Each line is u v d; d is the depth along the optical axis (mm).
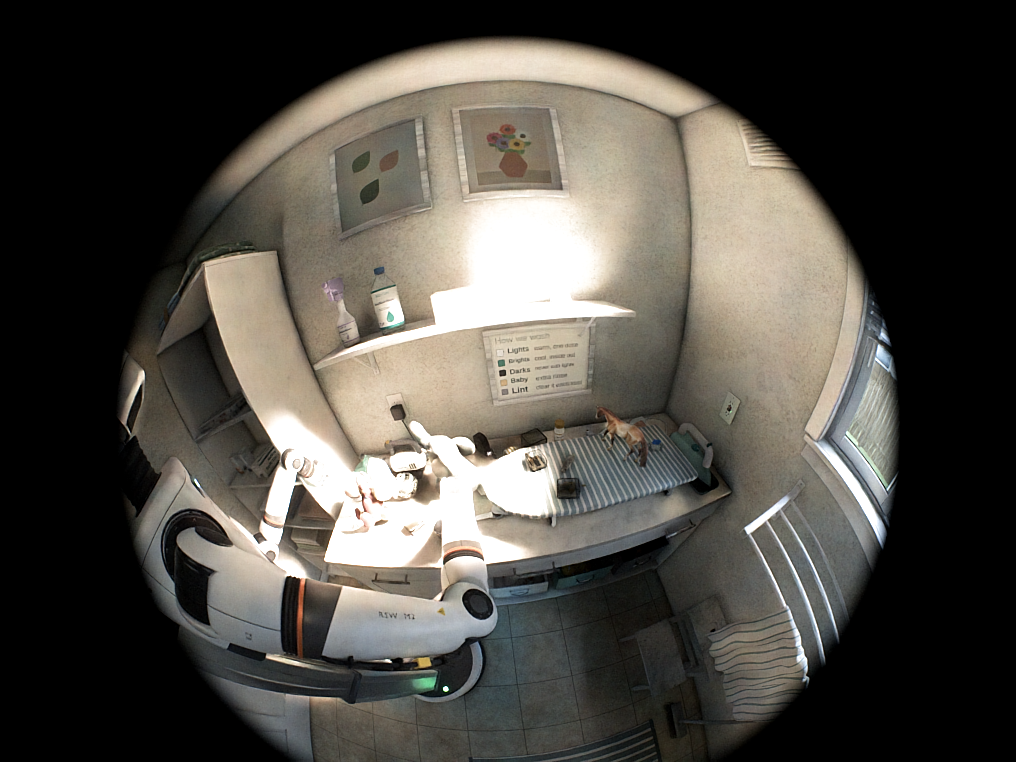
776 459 427
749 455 556
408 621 185
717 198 314
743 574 508
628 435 660
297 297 562
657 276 672
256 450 851
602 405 1030
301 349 665
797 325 263
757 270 333
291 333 597
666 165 353
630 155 359
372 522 697
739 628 243
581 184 466
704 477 687
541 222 560
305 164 225
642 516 665
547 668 858
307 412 707
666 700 500
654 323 797
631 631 935
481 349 823
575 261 649
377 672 393
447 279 655
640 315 776
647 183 429
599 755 323
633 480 655
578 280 692
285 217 343
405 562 627
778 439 417
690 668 528
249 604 74
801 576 226
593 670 799
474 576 307
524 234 585
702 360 748
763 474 486
